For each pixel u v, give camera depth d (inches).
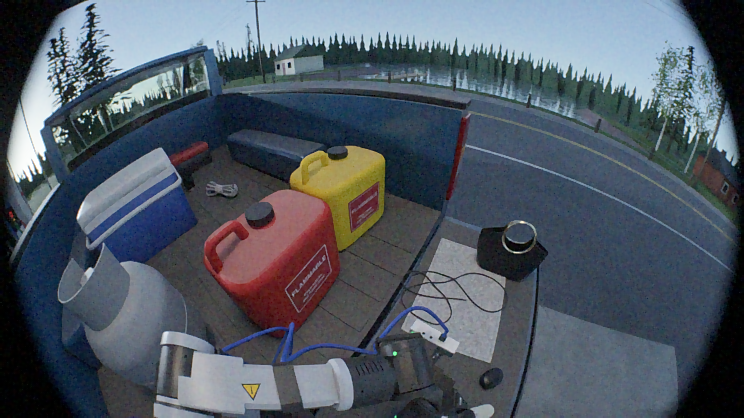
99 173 33.67
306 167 25.83
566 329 44.98
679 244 53.07
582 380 30.72
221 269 16.06
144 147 46.86
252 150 50.25
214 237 15.08
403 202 42.53
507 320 22.43
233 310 23.93
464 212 91.52
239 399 4.68
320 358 20.30
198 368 4.74
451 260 30.64
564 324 46.46
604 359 32.34
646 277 47.96
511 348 19.46
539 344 43.86
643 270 51.36
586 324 43.93
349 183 27.42
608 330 39.09
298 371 6.54
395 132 36.55
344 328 23.32
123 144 39.52
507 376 16.90
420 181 39.20
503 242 25.74
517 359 18.21
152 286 12.43
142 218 26.26
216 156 65.20
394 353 8.51
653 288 42.18
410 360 8.00
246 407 4.65
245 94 55.45
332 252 25.58
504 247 25.97
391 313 24.84
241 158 56.56
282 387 5.70
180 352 4.98
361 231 34.23
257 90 51.46
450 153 33.14
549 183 111.87
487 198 99.59
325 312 24.94
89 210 16.30
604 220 82.12
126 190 22.44
